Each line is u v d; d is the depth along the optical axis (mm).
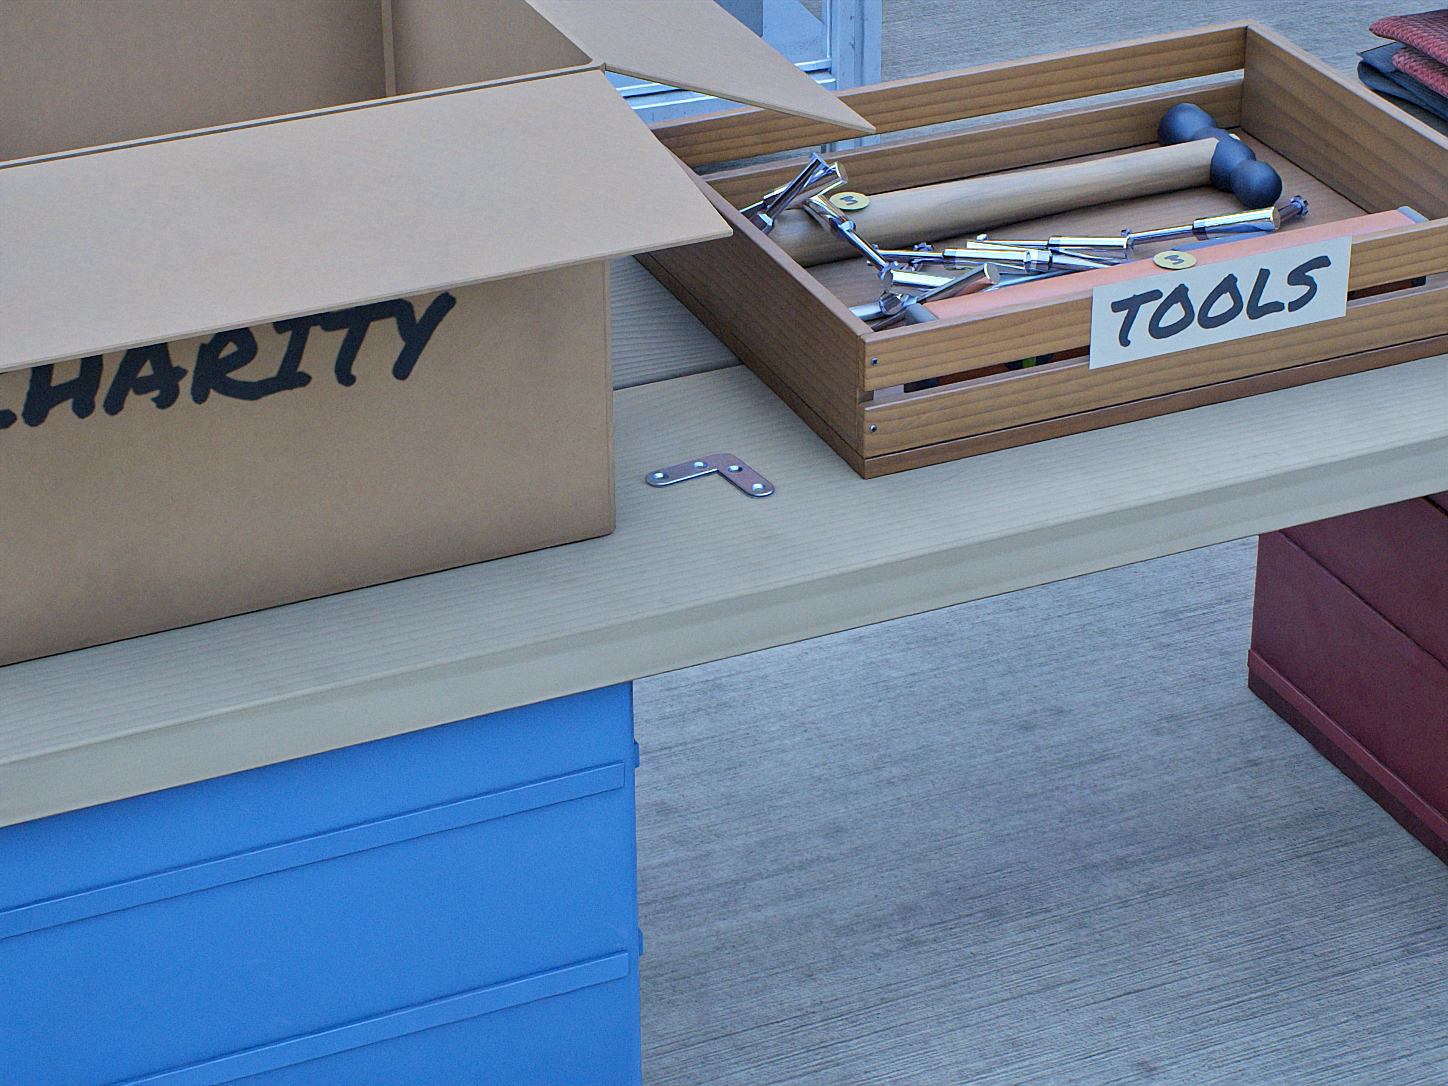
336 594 1664
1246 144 2103
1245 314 1810
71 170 1501
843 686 2419
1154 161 2018
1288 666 2353
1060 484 1754
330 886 1660
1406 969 2128
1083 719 2379
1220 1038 2070
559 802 1693
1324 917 2176
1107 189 2009
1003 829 2264
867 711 2390
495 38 1720
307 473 1626
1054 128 2070
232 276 1440
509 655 1625
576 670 1644
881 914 2182
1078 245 1927
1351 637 2270
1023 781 2313
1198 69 2093
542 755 1676
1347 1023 2082
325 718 1599
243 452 1608
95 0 1800
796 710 2392
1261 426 1808
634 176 1520
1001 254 1902
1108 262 1928
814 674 2433
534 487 1680
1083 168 2004
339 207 1488
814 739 2360
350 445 1629
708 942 2158
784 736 2363
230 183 1499
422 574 1677
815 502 1740
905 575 1698
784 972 2130
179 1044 1664
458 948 1707
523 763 1674
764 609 1673
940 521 1722
